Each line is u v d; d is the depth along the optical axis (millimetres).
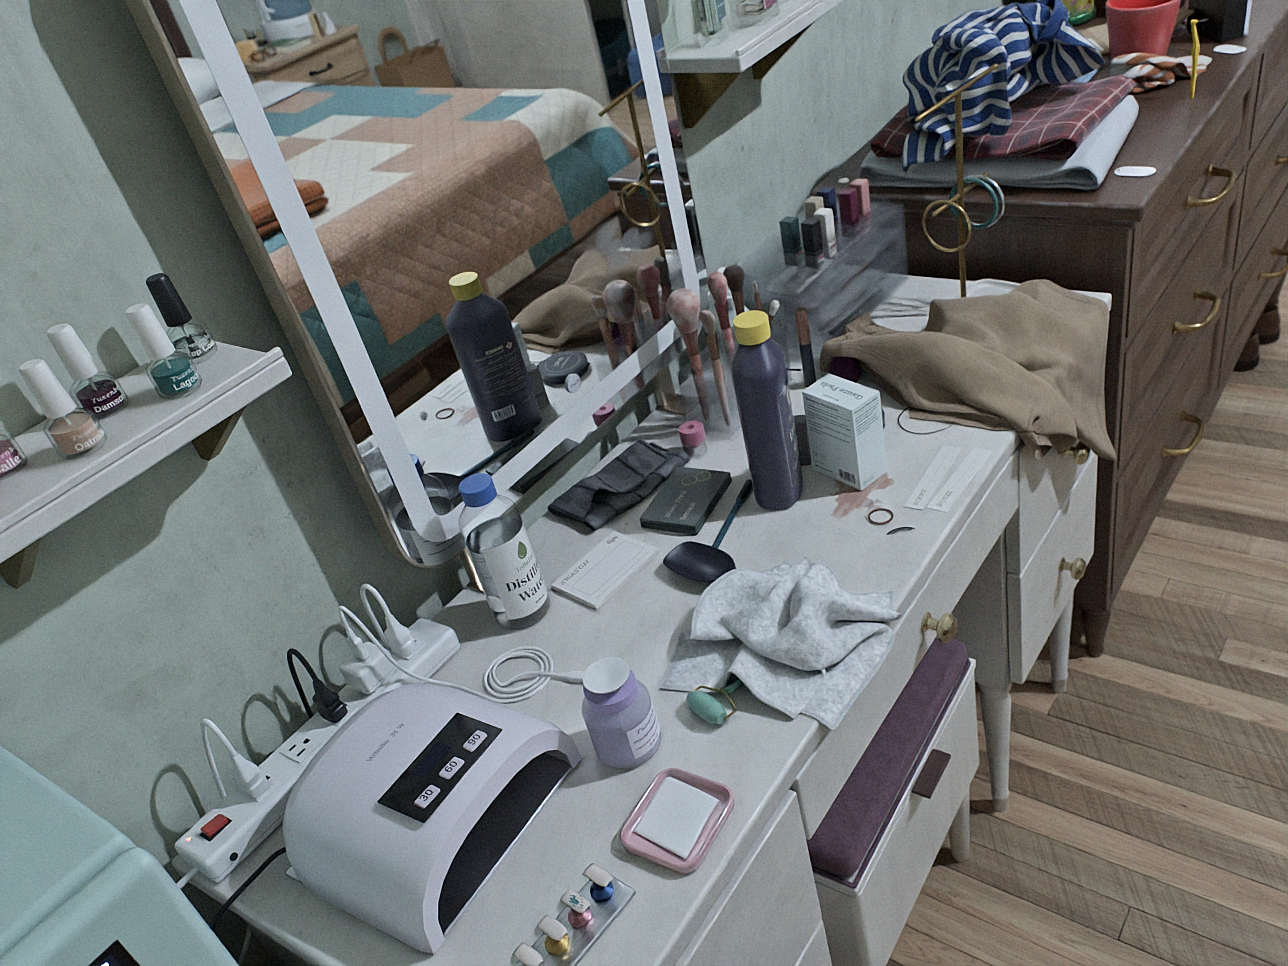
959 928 1593
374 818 879
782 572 1140
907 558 1126
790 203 1682
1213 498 2211
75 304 853
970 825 1722
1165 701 1841
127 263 878
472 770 888
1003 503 1282
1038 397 1291
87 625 913
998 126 1473
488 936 869
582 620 1146
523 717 950
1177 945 1520
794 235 1429
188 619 986
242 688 1048
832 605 1023
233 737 1052
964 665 1443
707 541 1212
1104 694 1874
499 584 1112
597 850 913
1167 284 1701
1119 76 1588
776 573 1140
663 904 861
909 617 1108
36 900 646
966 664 1437
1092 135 1514
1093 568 1807
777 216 1659
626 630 1121
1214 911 1548
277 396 1011
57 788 719
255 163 876
